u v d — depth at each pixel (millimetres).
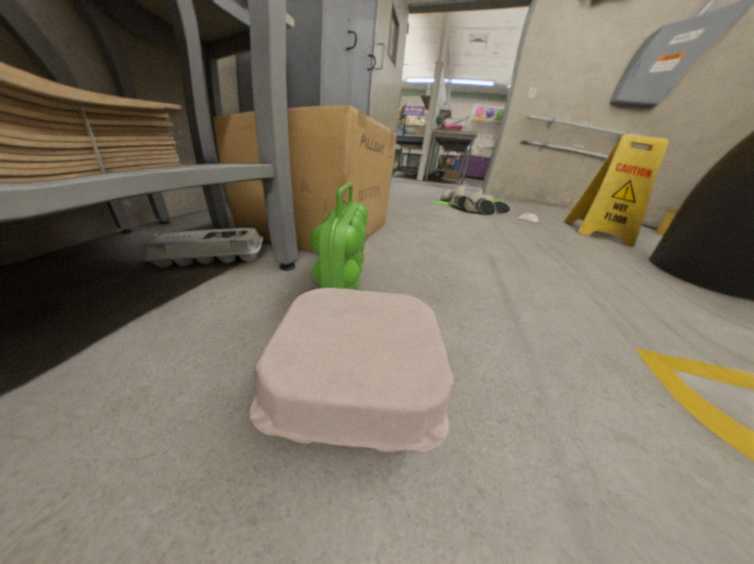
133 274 422
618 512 126
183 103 711
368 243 655
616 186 896
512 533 119
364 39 936
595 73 1441
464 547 113
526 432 192
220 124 444
